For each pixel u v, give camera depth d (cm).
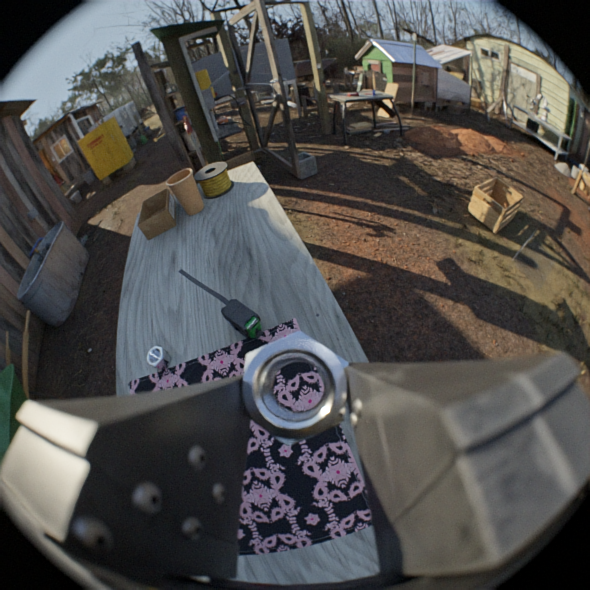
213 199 75.8
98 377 140.7
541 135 256.8
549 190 174.3
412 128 283.7
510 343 104.6
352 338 41.8
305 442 33.3
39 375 151.0
